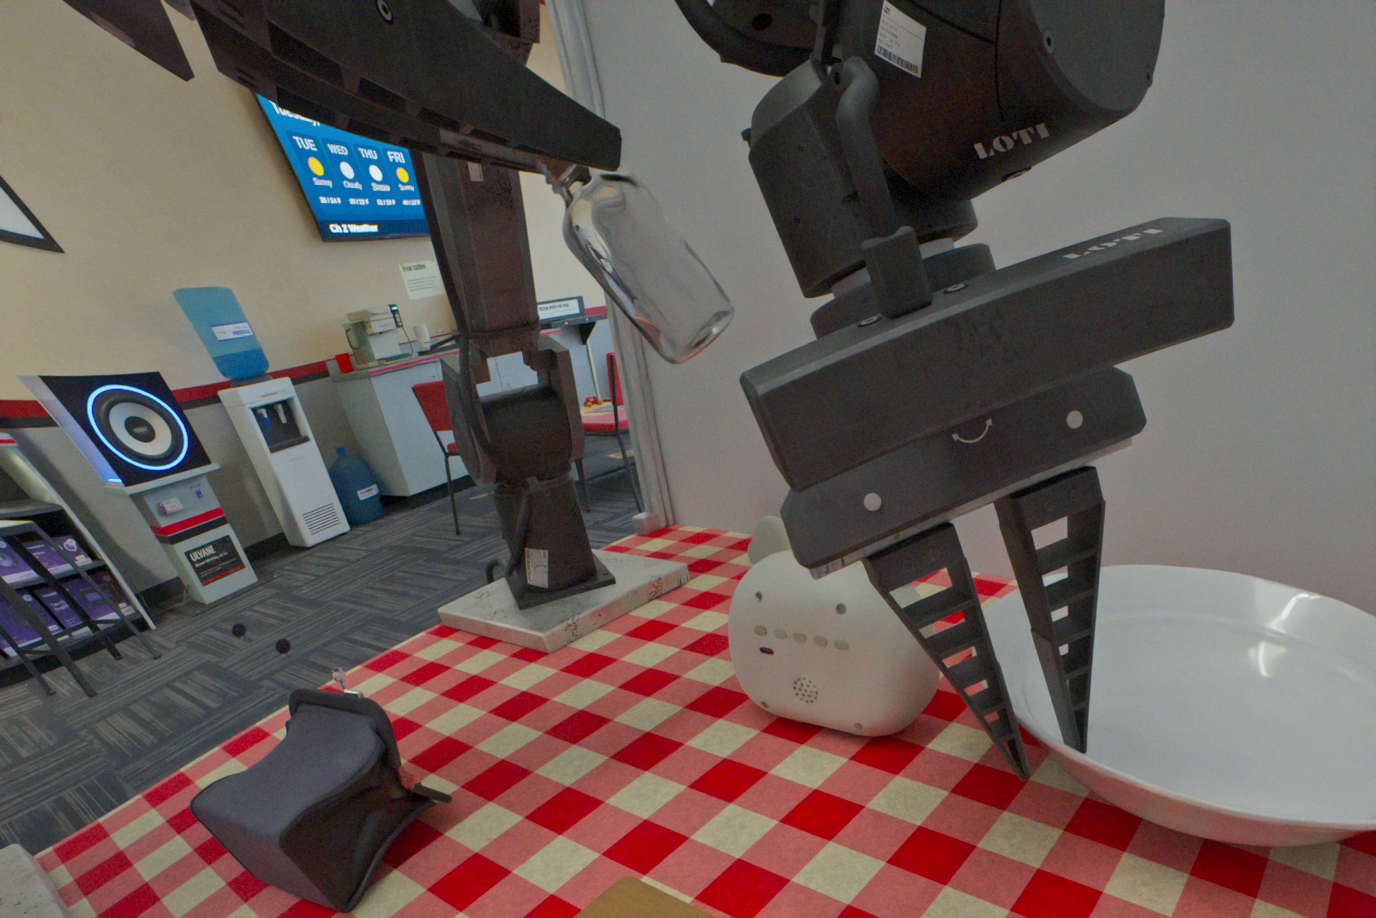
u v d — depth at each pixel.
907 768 0.379
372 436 3.878
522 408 0.442
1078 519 0.257
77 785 1.977
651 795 0.368
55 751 2.170
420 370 3.760
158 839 0.362
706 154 0.444
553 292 4.655
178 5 0.180
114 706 2.413
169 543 2.989
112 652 2.772
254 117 2.982
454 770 0.393
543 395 0.450
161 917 0.313
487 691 0.461
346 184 3.275
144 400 2.648
